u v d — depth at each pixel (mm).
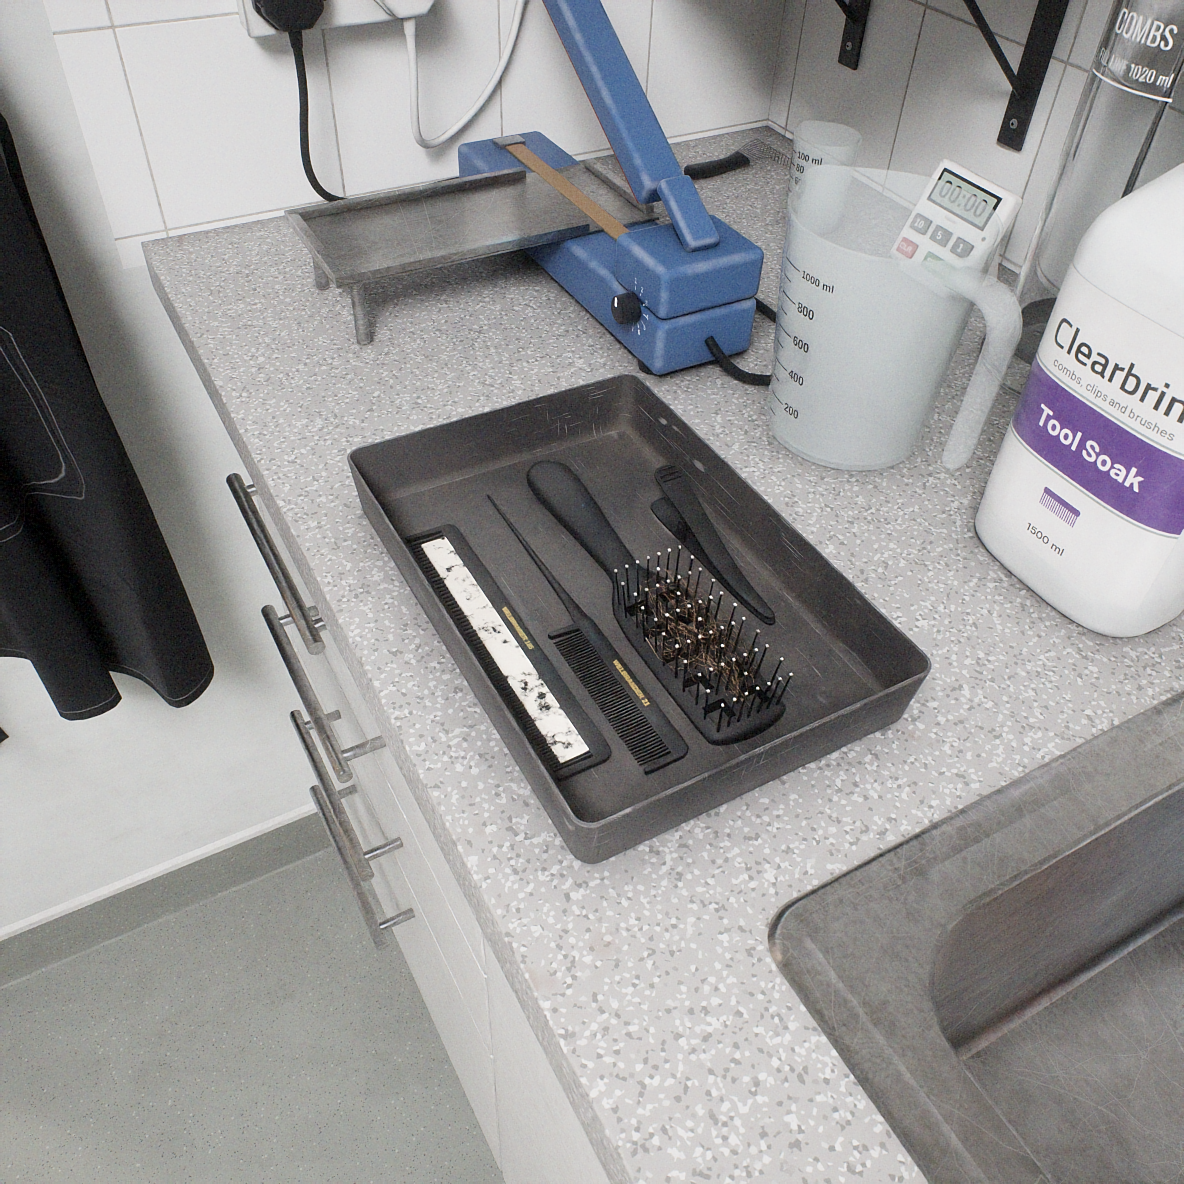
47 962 1328
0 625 968
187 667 922
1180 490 481
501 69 879
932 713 513
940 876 445
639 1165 361
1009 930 482
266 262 817
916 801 475
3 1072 1241
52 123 754
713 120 1030
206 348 725
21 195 763
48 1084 1233
